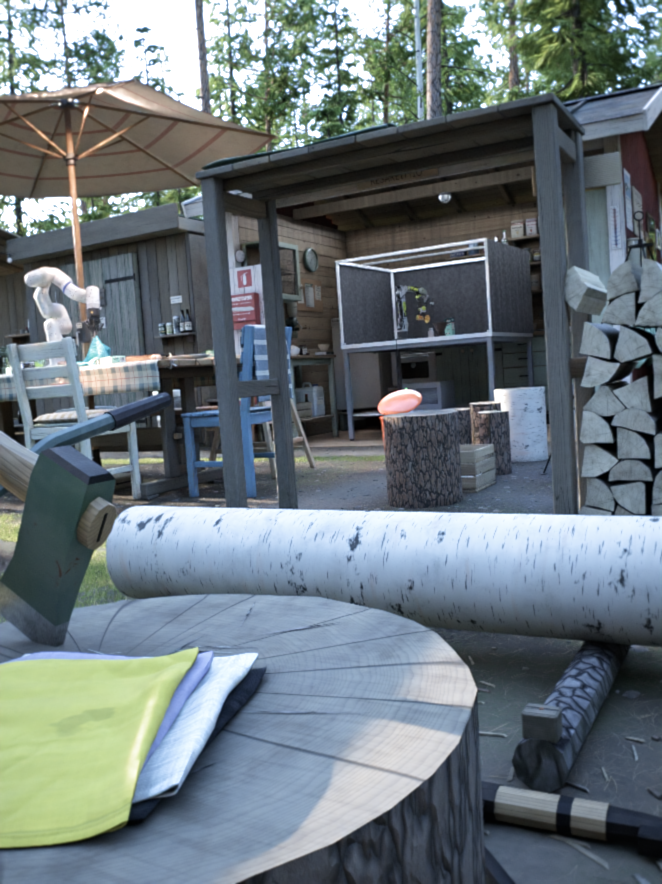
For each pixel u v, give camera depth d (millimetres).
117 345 8121
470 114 1886
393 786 341
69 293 4693
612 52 14521
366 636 544
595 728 1297
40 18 23990
